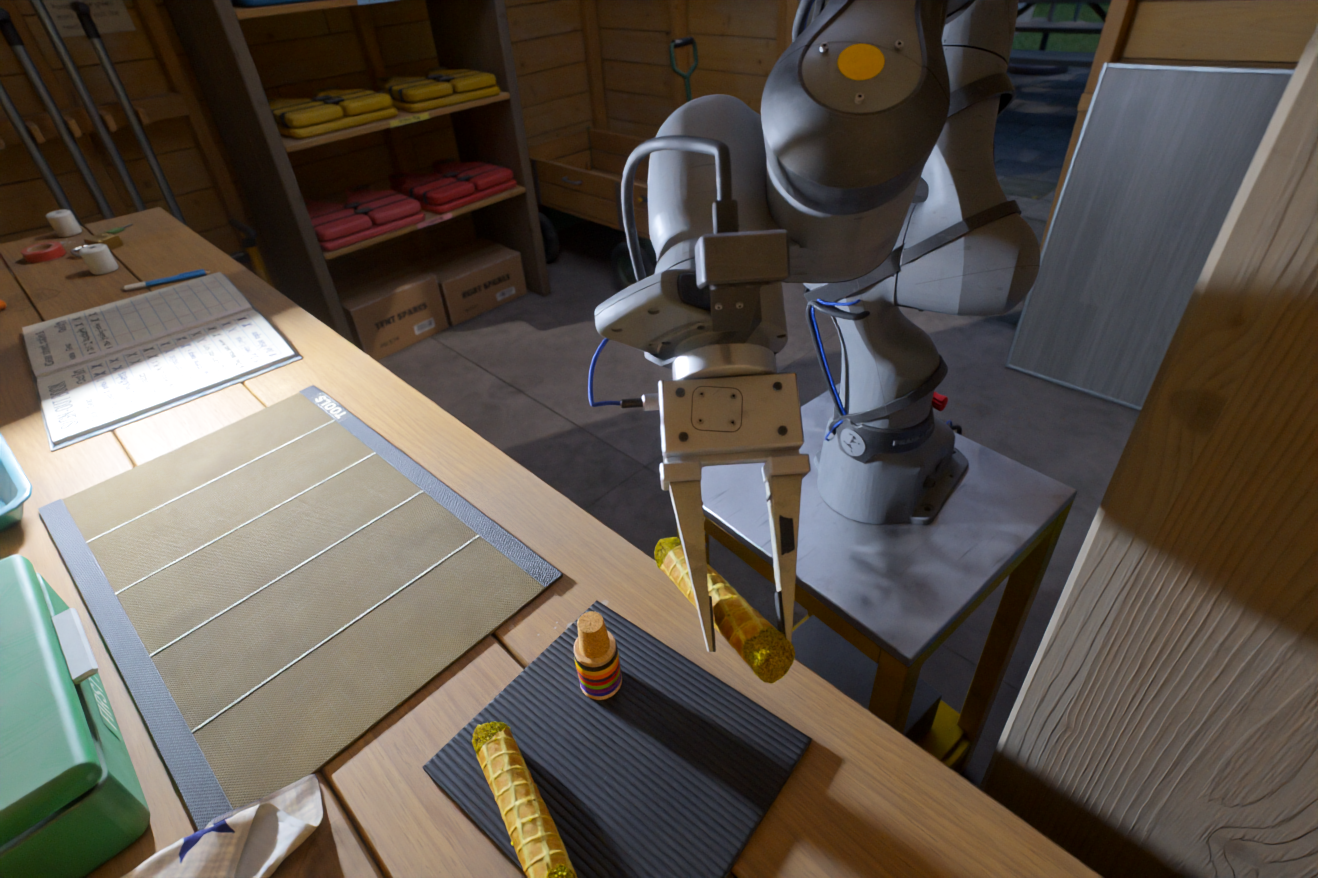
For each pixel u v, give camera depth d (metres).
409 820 0.452
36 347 1.012
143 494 0.741
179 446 0.814
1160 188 1.978
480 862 0.429
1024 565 0.990
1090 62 4.412
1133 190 2.022
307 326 1.049
